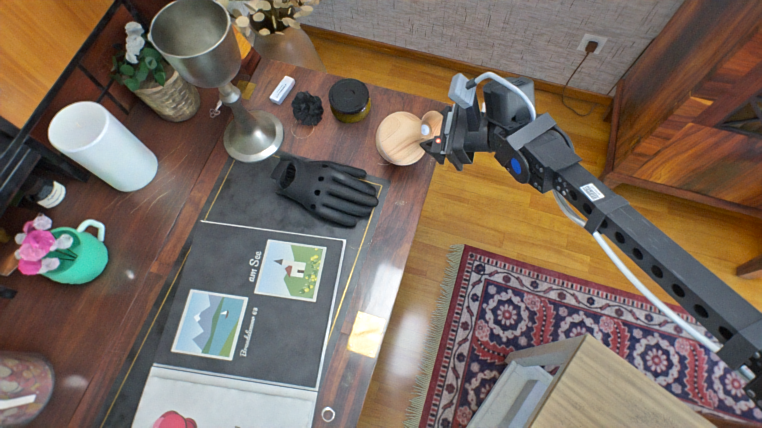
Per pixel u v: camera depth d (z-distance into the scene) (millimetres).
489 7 1612
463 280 1587
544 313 1540
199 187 860
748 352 377
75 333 756
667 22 1454
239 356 727
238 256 792
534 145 581
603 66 1702
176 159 885
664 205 1698
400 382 1464
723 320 396
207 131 909
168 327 745
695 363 1473
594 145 1802
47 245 673
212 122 918
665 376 1458
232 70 669
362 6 1794
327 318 749
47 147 768
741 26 981
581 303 1552
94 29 790
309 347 731
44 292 784
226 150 886
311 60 1462
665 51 1363
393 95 940
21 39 671
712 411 1417
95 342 750
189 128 912
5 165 701
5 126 684
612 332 1514
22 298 780
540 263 1615
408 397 1446
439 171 1762
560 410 820
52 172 870
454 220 1682
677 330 1514
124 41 863
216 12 657
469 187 1734
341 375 728
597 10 1491
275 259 789
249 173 871
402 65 1966
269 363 722
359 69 1960
